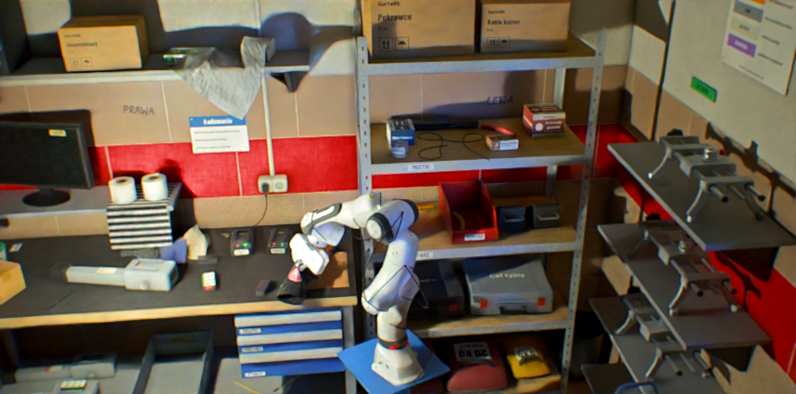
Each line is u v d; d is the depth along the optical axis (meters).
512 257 3.967
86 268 3.232
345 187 3.683
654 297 2.709
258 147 3.543
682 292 2.598
